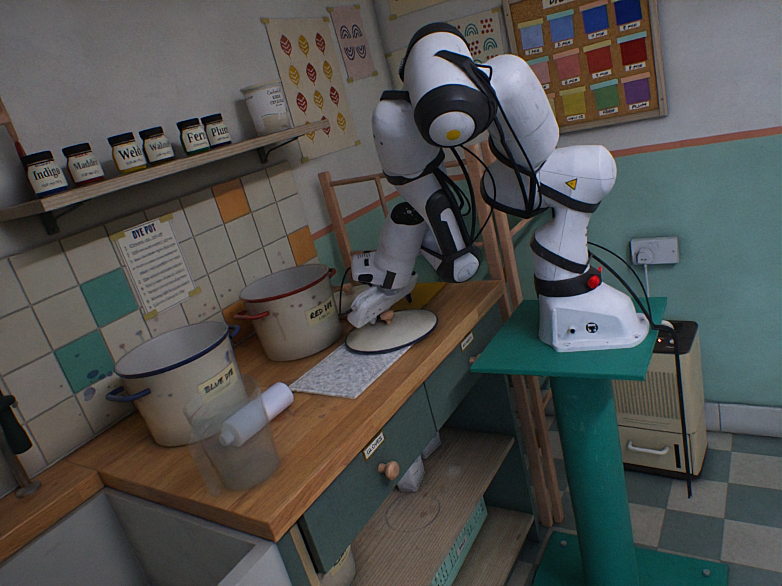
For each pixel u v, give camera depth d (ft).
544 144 3.136
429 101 2.664
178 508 3.097
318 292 4.297
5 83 3.558
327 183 5.689
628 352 3.525
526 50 6.131
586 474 4.154
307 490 2.857
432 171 3.216
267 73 5.419
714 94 5.450
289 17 5.681
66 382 3.798
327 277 4.432
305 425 3.396
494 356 3.910
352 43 6.502
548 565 5.534
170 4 4.559
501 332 4.236
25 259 3.608
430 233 3.851
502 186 3.550
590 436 4.020
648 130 5.878
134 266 4.217
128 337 4.171
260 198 5.267
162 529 3.230
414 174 3.213
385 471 3.423
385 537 4.613
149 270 4.317
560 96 6.145
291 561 2.952
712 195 5.815
